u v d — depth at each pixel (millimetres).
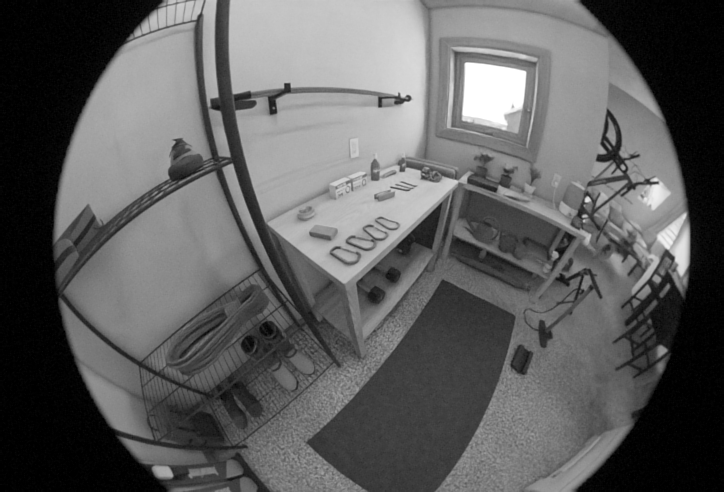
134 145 180
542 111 766
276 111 535
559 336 909
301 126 663
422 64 1038
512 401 668
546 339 921
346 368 986
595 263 1456
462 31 730
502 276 1439
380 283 1258
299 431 641
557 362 753
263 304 585
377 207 795
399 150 1322
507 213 1441
